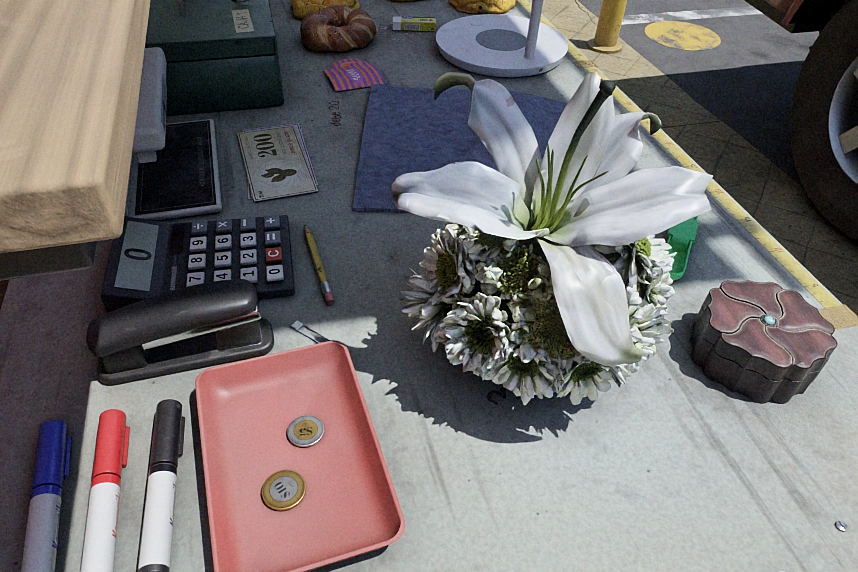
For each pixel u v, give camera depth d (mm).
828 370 504
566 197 377
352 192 661
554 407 471
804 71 1897
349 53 907
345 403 461
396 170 685
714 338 482
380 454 413
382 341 513
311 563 361
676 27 3020
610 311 370
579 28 2980
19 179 143
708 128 2328
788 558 393
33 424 447
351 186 669
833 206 1864
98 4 220
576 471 433
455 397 475
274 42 733
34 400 462
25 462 425
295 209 637
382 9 1033
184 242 574
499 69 851
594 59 2735
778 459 444
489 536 398
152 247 559
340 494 412
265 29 740
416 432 451
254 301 469
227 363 492
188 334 473
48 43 196
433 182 388
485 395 477
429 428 454
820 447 452
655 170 368
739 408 475
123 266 530
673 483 428
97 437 425
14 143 154
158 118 568
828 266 1781
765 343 467
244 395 467
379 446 417
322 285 549
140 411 457
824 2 1870
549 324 397
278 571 372
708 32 2987
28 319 519
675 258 597
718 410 473
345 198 653
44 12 213
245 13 772
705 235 626
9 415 452
